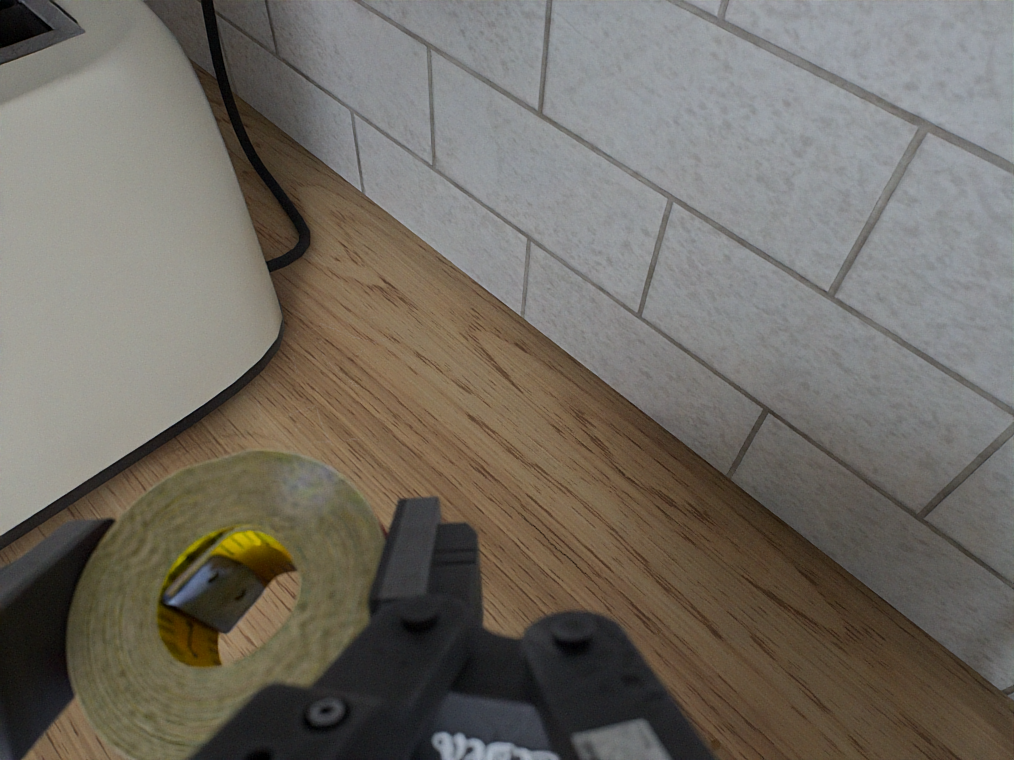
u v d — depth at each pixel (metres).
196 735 0.109
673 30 0.268
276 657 0.114
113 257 0.299
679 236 0.323
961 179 0.226
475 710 0.086
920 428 0.289
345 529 0.123
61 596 0.117
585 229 0.365
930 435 0.287
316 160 0.530
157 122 0.286
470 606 0.104
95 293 0.302
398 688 0.079
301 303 0.451
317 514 0.125
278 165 0.525
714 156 0.286
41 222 0.270
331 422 0.403
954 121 0.218
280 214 0.496
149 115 0.282
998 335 0.245
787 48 0.242
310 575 0.120
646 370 0.394
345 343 0.435
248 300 0.376
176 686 0.112
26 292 0.280
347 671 0.083
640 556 0.368
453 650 0.087
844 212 0.260
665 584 0.360
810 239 0.276
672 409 0.397
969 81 0.210
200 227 0.326
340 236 0.487
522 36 0.323
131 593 0.119
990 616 0.318
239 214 0.351
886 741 0.324
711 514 0.384
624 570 0.363
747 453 0.373
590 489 0.388
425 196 0.455
